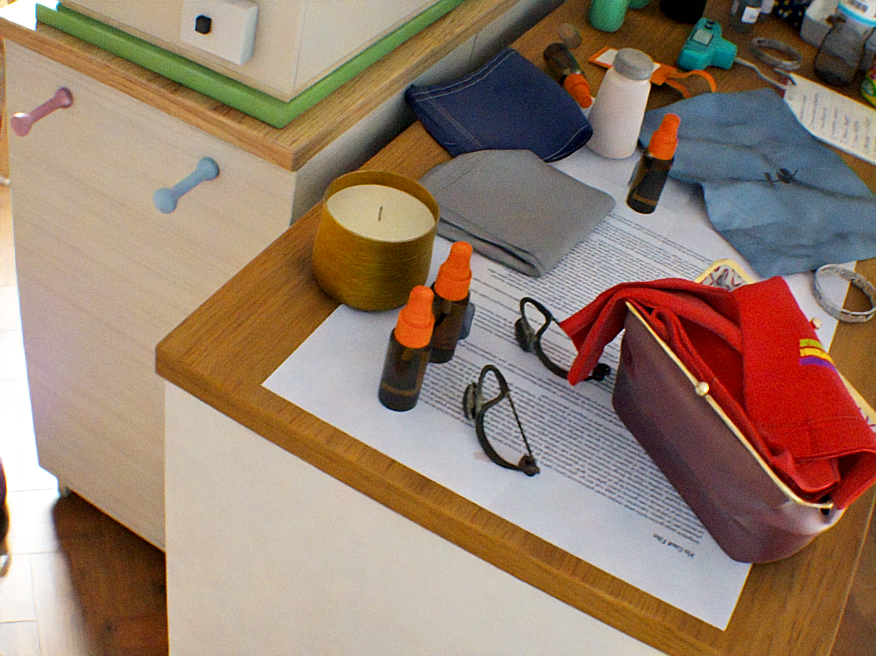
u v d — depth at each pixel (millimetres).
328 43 943
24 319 1287
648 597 697
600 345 804
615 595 694
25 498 1501
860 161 1203
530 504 738
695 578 715
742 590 715
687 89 1232
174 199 930
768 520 680
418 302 715
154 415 1254
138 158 1023
